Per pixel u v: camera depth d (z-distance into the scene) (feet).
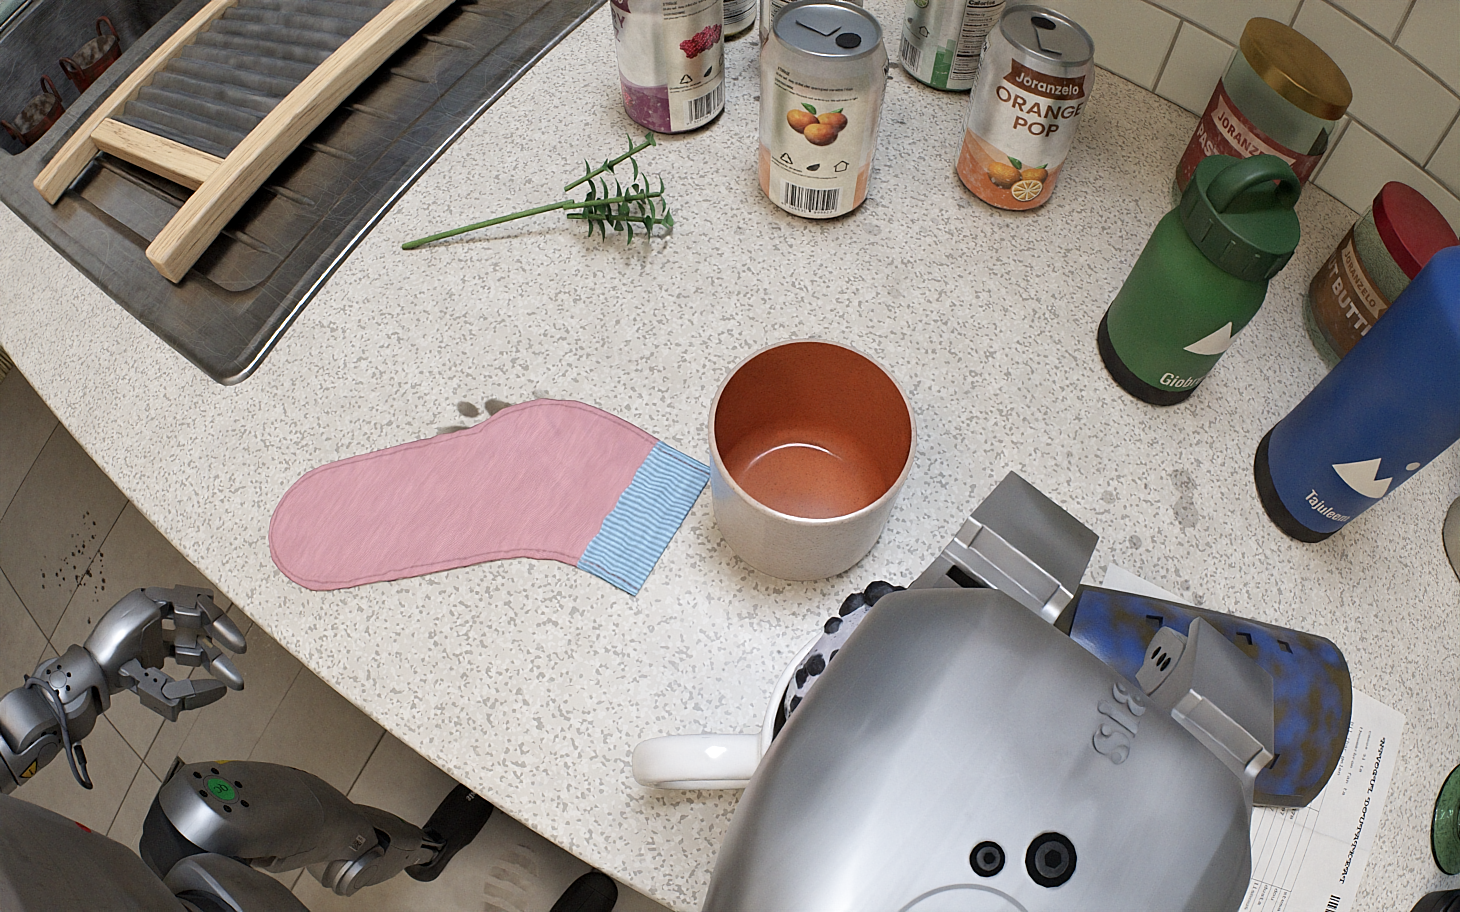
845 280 1.444
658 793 1.062
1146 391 1.284
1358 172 1.462
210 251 1.572
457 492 1.268
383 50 1.767
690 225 1.510
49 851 0.835
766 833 0.315
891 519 1.238
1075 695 0.356
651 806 1.054
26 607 4.169
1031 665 0.366
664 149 1.608
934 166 1.576
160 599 1.714
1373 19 1.121
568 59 1.769
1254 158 0.899
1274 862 0.926
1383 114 1.286
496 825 3.693
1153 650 0.582
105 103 1.761
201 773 1.734
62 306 1.525
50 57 2.847
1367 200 1.501
